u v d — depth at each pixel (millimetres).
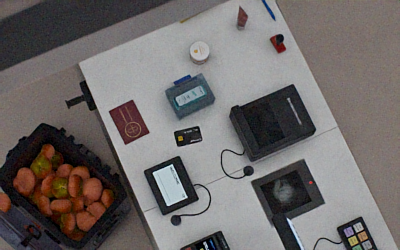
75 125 3727
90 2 992
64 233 3447
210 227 2696
